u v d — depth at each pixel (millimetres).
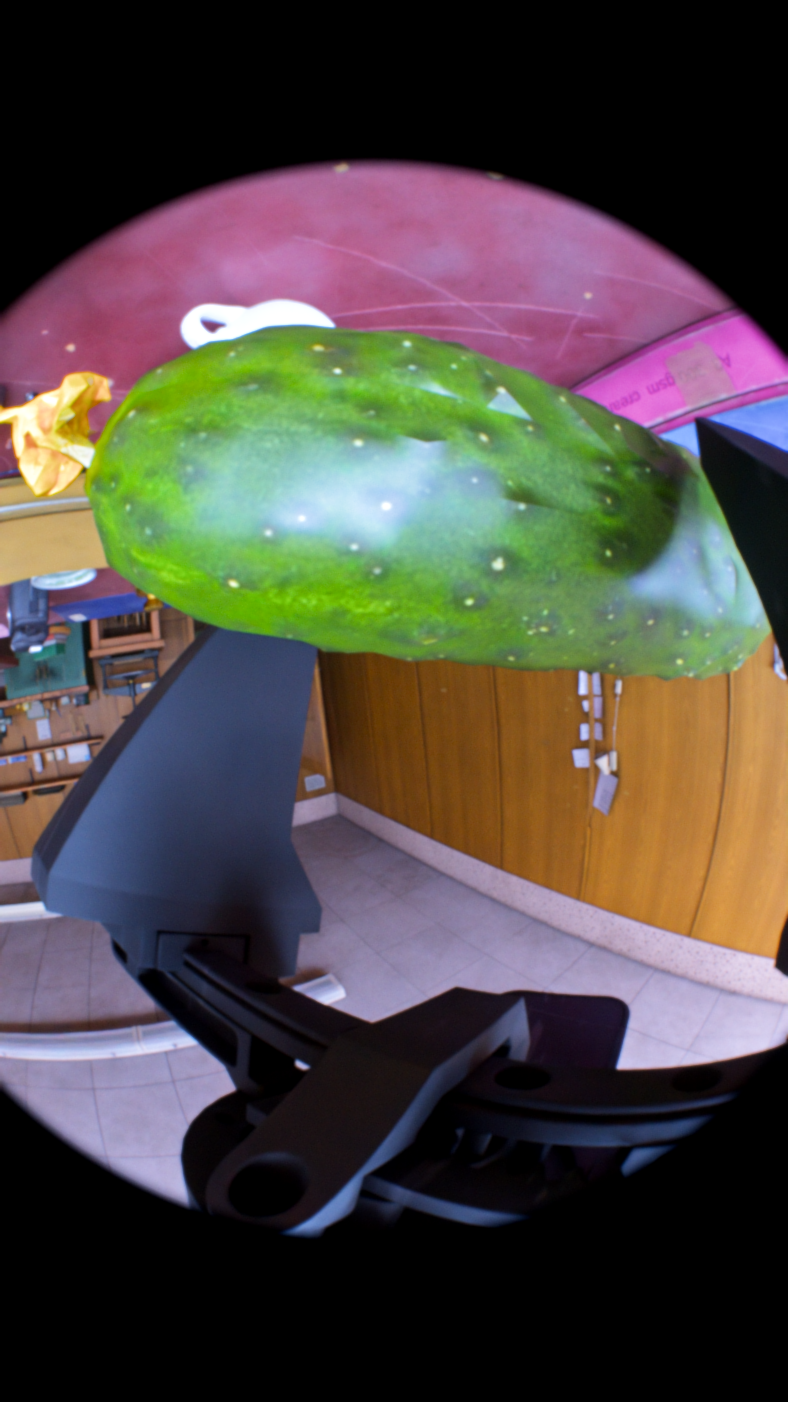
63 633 1831
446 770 3147
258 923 72
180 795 61
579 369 179
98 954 2161
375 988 2033
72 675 2902
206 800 65
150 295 90
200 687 64
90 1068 1073
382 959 2309
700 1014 1081
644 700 1707
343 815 4941
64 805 56
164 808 59
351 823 4719
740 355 75
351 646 52
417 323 150
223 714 67
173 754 60
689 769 1511
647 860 1727
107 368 130
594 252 70
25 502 196
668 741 1608
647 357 134
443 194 54
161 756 58
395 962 2265
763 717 1148
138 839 55
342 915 2873
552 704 2220
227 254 80
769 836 1100
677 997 1290
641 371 143
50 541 271
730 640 54
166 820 59
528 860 2503
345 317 142
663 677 68
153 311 102
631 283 83
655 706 1656
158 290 89
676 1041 1004
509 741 2550
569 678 2093
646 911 1710
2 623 572
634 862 1800
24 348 77
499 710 2590
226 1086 1229
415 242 87
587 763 2049
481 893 2930
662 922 1609
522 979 1897
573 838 2171
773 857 1064
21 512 199
